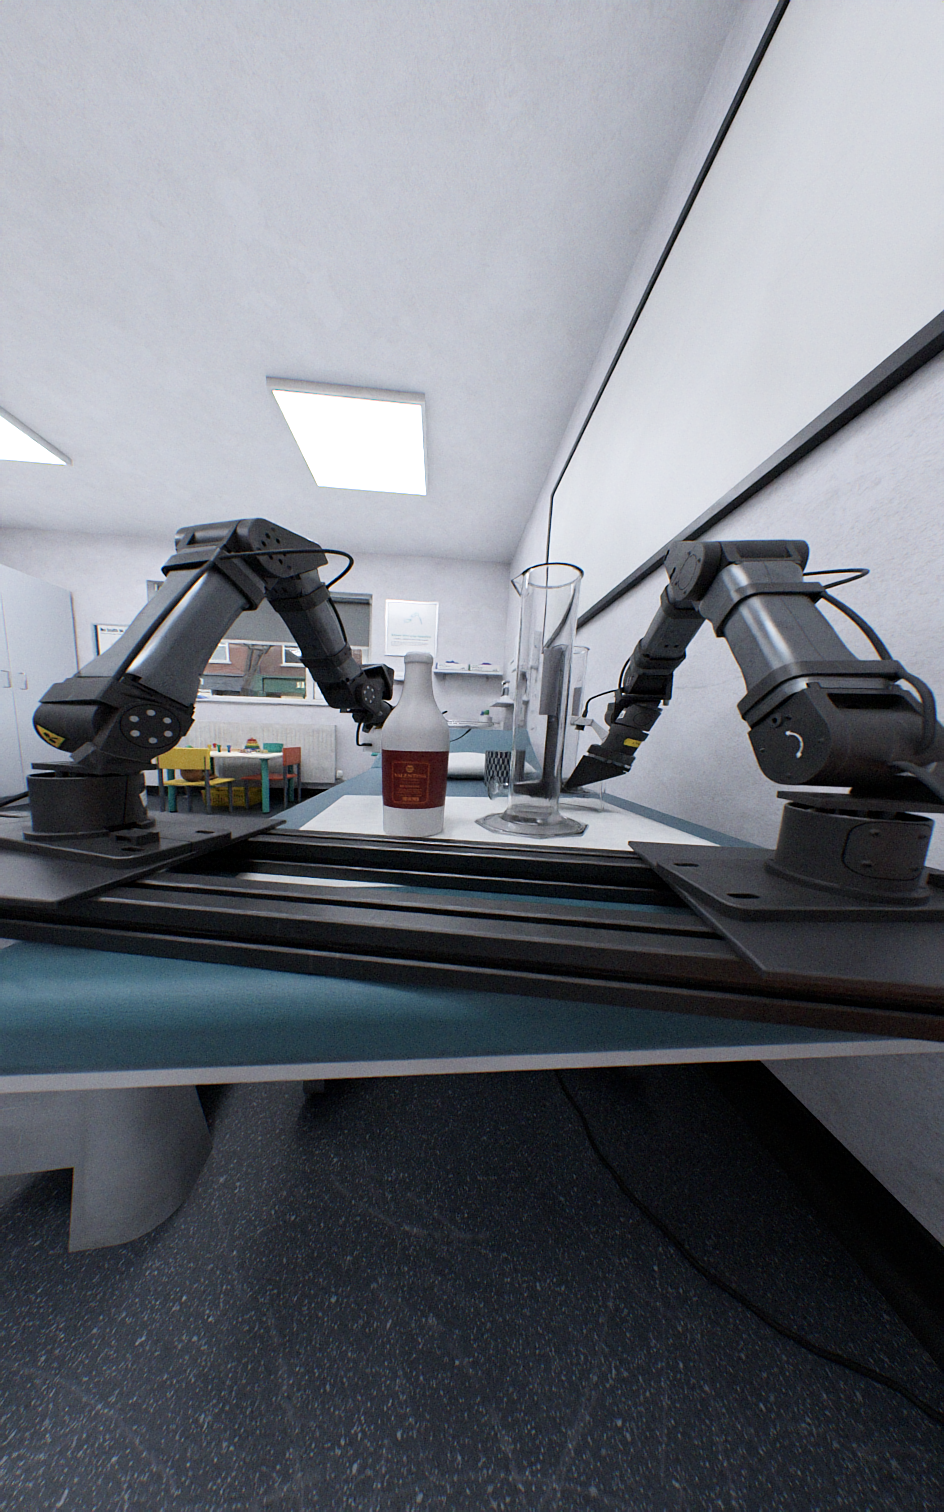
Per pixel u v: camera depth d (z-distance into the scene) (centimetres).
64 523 256.4
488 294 115.9
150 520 249.3
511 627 277.6
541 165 89.5
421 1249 40.0
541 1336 34.4
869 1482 28.0
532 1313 35.8
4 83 80.4
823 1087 47.0
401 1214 42.8
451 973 18.0
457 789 86.3
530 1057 20.1
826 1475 28.3
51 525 259.5
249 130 85.6
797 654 25.1
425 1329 34.6
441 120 83.4
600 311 119.6
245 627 294.7
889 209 42.4
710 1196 45.4
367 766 308.9
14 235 105.4
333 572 284.8
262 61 76.7
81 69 78.3
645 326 96.1
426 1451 28.7
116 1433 29.0
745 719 28.4
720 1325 35.4
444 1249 40.0
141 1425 29.4
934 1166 36.5
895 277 41.5
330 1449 28.7
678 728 78.5
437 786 44.5
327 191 94.9
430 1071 19.8
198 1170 45.9
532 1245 40.5
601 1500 27.1
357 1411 30.3
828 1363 33.4
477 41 73.8
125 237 105.1
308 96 80.8
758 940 16.8
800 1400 31.5
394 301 118.6
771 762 25.1
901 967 15.1
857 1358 33.7
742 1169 48.4
